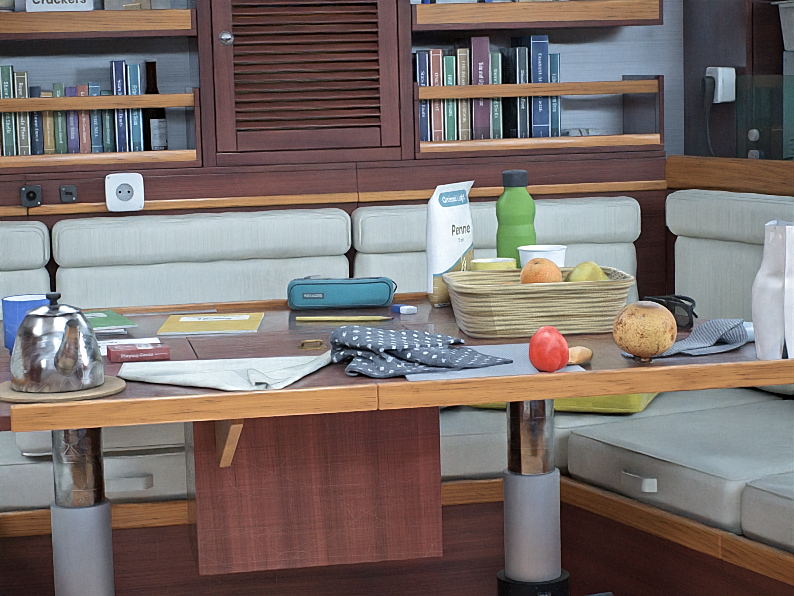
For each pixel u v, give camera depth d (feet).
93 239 12.679
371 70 14.145
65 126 13.195
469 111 13.660
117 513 11.216
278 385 8.205
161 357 9.149
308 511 9.376
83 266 12.763
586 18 13.516
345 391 8.041
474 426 11.806
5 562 11.147
